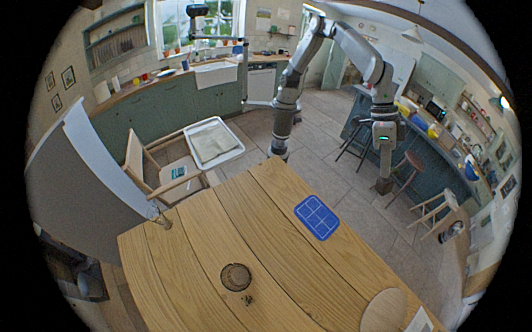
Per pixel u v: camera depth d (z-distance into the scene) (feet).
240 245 1.438
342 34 0.774
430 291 1.720
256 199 1.859
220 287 1.082
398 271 2.787
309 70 10.906
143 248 1.136
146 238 1.242
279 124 2.554
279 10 5.733
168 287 0.929
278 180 2.095
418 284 2.184
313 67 10.915
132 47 2.802
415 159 3.475
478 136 3.011
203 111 6.017
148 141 4.903
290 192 1.978
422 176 4.044
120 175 2.292
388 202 4.713
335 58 9.995
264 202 1.842
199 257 1.265
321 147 6.512
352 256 1.393
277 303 1.028
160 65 4.536
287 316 0.923
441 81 4.342
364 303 0.947
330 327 0.793
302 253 1.432
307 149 6.311
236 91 6.437
